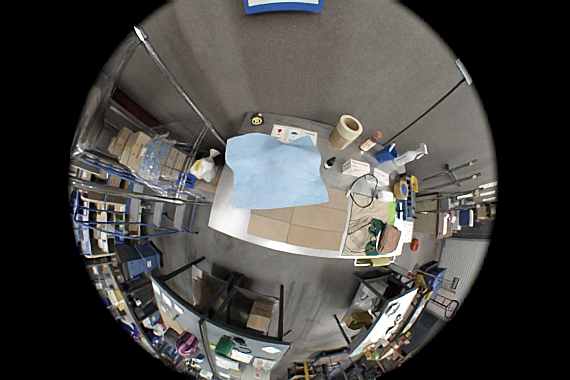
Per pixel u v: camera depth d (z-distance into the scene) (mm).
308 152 439
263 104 519
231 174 493
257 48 217
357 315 678
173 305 299
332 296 1023
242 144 440
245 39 176
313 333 808
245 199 465
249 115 574
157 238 1183
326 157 506
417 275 834
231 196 470
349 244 413
